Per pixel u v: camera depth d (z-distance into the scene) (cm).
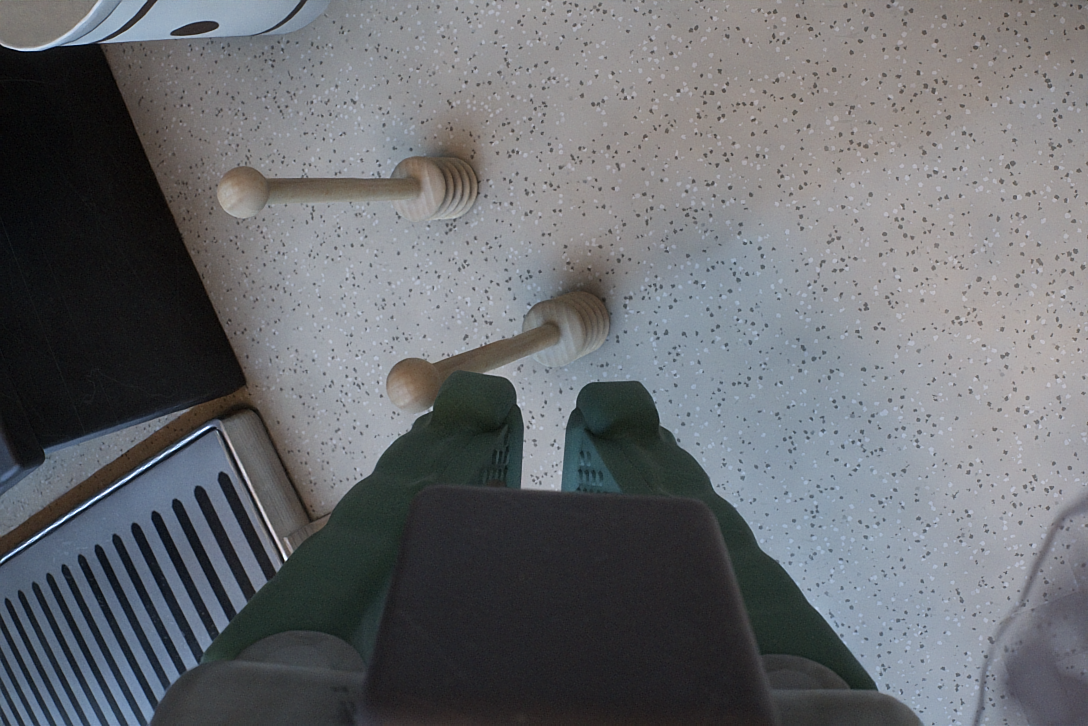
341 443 34.3
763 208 26.8
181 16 24.8
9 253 27.9
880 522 27.2
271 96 32.7
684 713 6.4
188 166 34.8
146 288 32.8
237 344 35.4
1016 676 26.3
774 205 26.7
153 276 33.3
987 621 26.5
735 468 28.7
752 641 7.3
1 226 28.0
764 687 6.7
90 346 29.5
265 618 12.4
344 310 33.1
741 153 26.8
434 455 17.4
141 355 31.3
